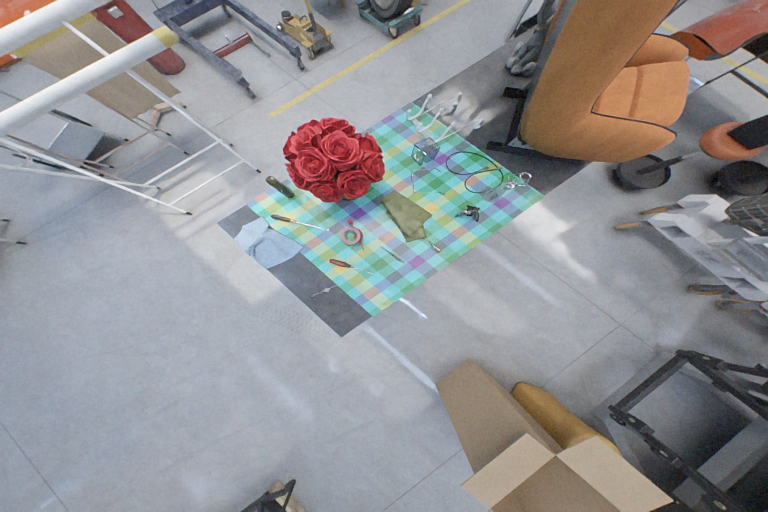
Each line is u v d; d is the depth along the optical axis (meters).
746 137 0.985
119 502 1.246
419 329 1.368
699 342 1.326
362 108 1.632
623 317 1.358
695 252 1.196
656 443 0.777
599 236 1.443
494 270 1.419
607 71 0.390
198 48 1.523
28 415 1.330
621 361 1.317
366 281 0.667
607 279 1.397
